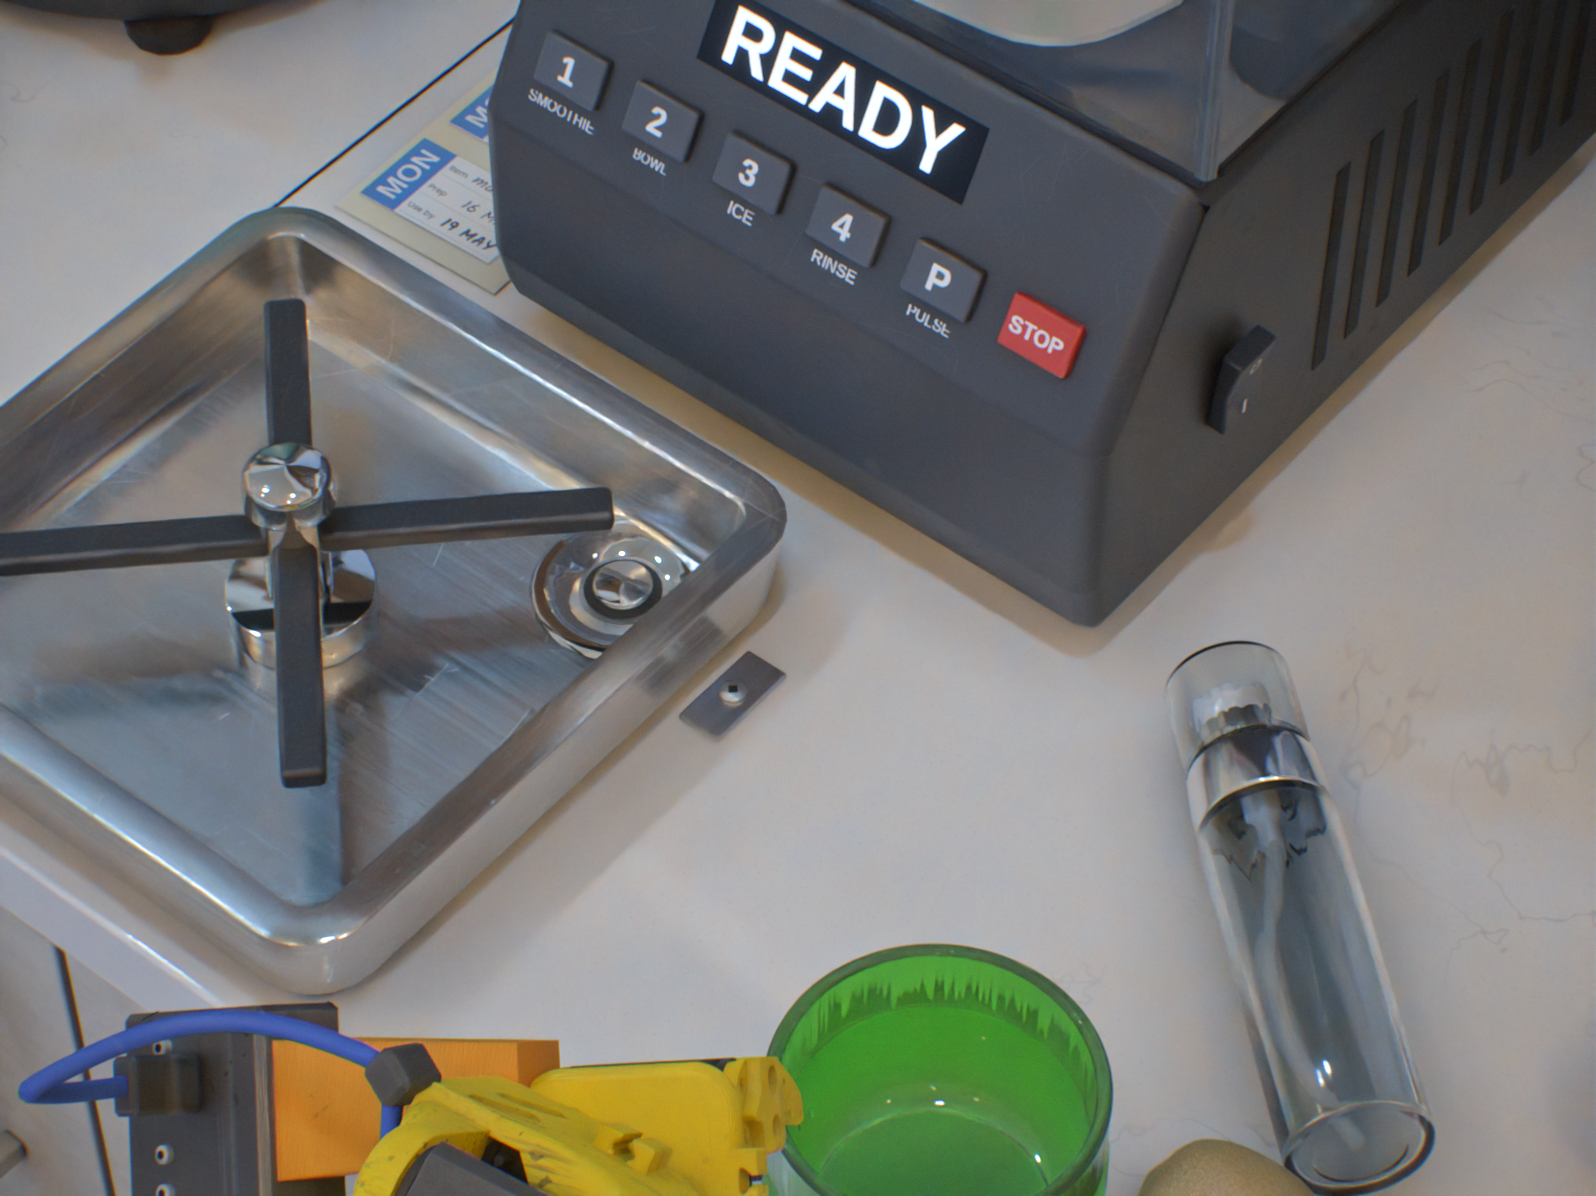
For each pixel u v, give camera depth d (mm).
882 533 1223
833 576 1212
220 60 1351
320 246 1250
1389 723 1178
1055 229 1119
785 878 1143
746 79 1163
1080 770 1167
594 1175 830
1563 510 1229
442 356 1238
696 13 1168
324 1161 867
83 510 1220
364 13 1366
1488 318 1278
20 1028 1278
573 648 1186
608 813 1157
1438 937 1131
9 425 1203
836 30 1145
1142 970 1124
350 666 1183
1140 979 1122
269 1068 867
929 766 1168
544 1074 880
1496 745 1173
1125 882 1142
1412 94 1175
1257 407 1196
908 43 1134
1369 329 1237
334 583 1186
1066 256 1119
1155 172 1102
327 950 1092
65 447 1219
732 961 1125
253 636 1175
